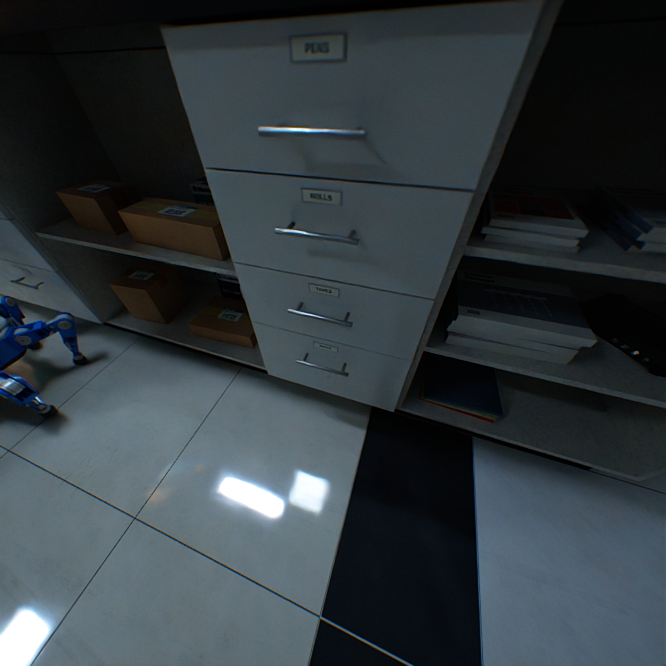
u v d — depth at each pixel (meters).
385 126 0.367
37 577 0.685
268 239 0.569
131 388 1.090
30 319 1.412
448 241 0.445
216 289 1.391
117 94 0.895
